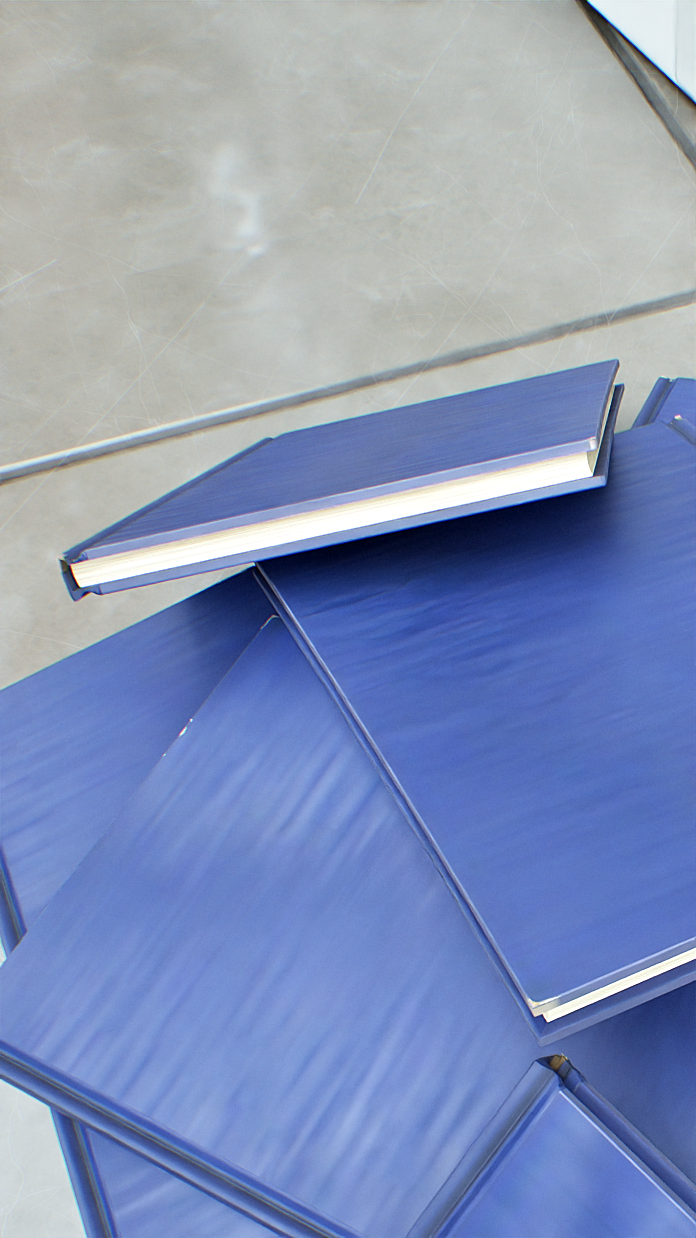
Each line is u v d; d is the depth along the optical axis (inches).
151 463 19.29
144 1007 11.81
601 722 11.30
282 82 23.94
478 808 10.56
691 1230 8.90
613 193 22.65
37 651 17.58
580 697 11.57
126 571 12.65
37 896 13.07
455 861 10.13
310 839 12.39
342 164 22.83
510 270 21.60
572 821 10.39
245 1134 11.10
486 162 22.97
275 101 23.66
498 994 11.36
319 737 12.93
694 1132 10.55
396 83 24.03
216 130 23.20
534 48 24.69
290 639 13.56
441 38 24.76
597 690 11.63
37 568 18.27
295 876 12.22
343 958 11.75
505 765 10.94
